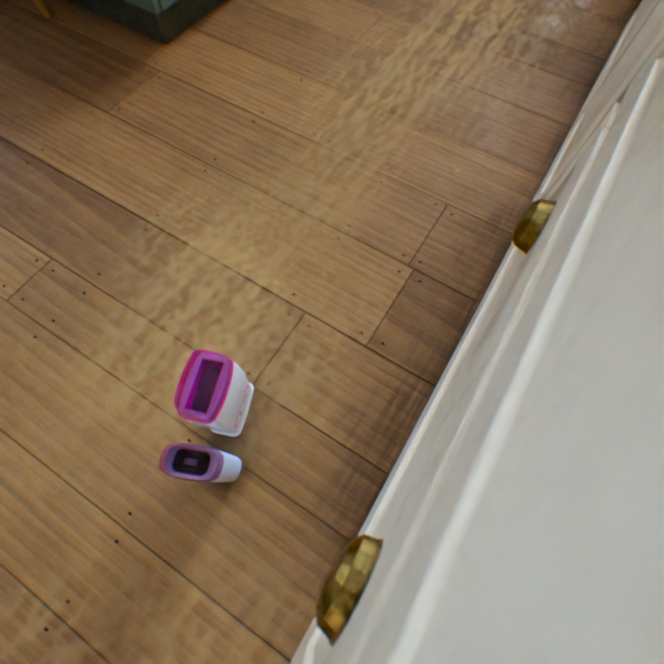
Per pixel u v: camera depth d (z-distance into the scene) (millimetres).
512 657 119
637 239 203
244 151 982
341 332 789
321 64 1122
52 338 774
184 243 869
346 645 274
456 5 1248
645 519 100
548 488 152
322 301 814
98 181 938
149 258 852
